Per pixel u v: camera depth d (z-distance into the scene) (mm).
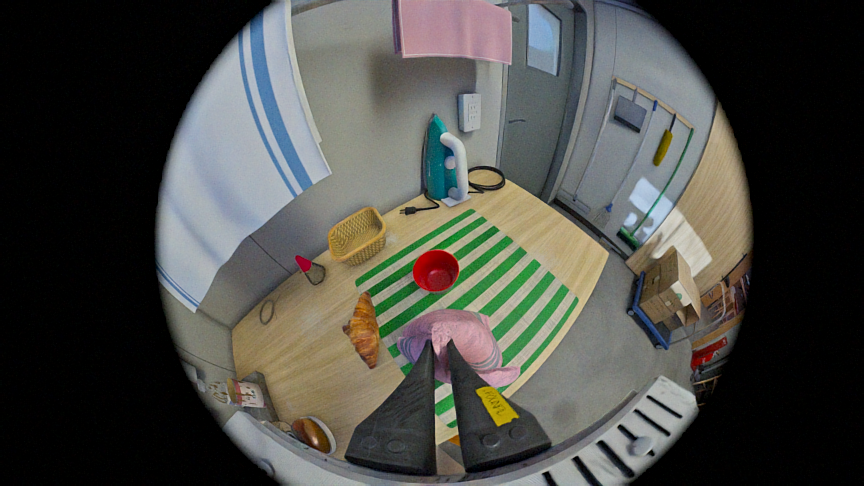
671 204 589
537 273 353
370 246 365
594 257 366
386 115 321
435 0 85
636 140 665
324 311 308
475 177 593
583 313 1008
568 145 1103
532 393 724
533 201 505
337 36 110
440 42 169
